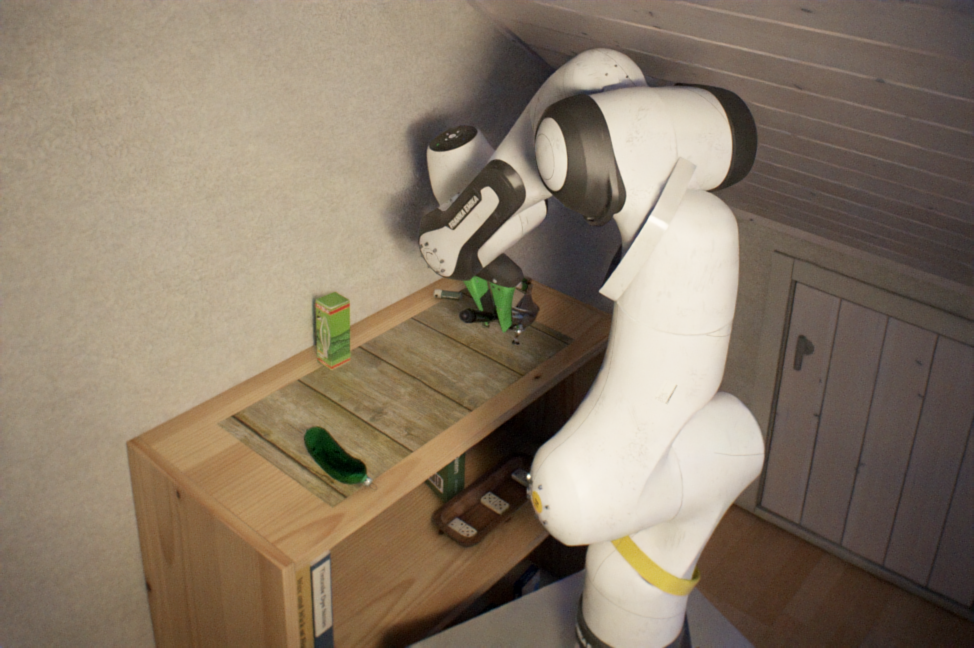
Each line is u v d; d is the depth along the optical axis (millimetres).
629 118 880
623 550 1002
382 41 1537
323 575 1320
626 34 1474
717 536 2574
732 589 2405
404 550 1607
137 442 1343
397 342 1600
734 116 921
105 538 1357
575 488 905
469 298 1740
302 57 1420
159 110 1259
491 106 1798
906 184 1591
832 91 1320
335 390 1474
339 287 1602
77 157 1186
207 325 1408
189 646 1386
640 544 1006
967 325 2147
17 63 1100
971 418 2202
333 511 1240
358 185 1577
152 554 1382
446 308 1705
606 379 928
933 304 2201
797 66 1286
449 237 1192
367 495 1270
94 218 1225
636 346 888
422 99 1645
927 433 2280
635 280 874
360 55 1508
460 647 1166
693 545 982
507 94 1827
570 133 866
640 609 985
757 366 2522
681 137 891
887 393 2322
